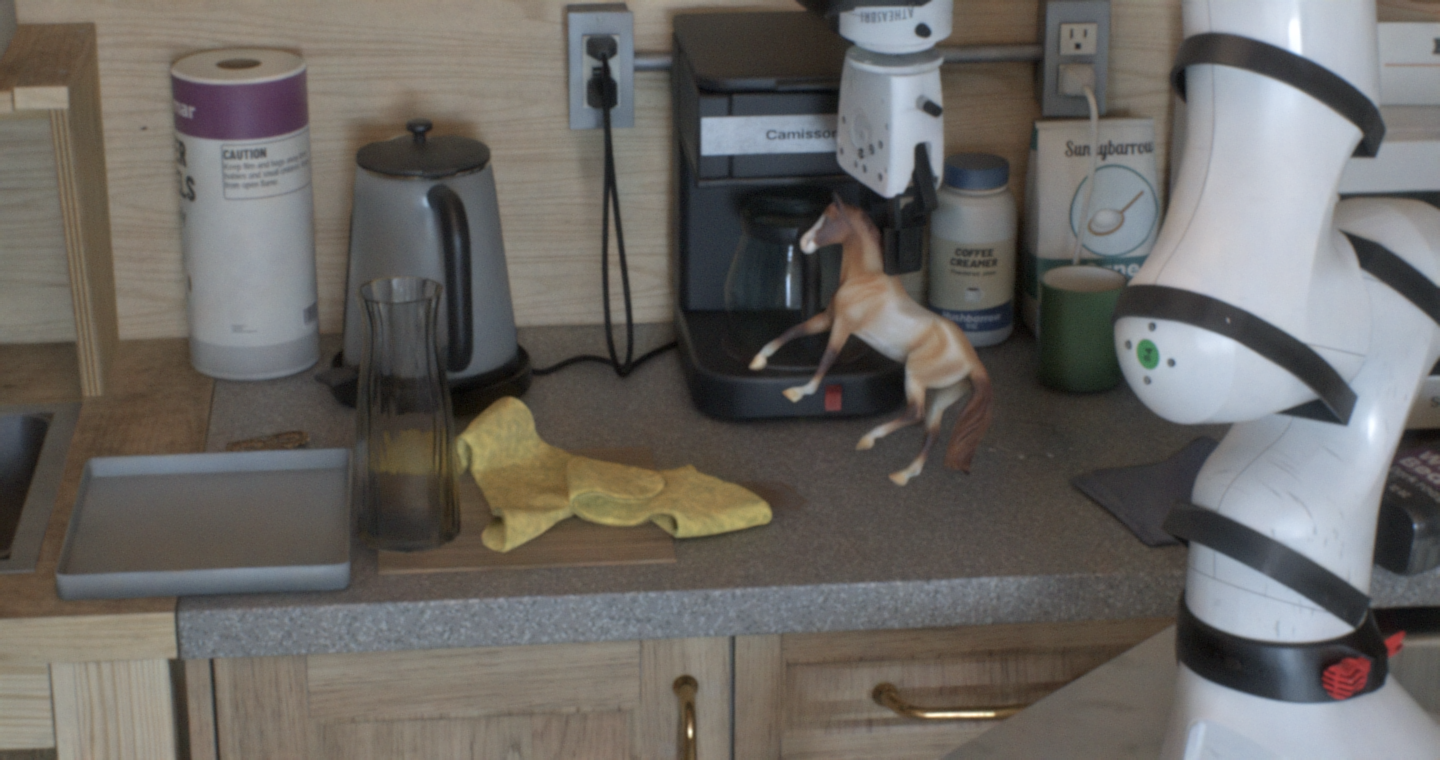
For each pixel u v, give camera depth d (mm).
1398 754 1696
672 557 2189
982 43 2656
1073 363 2518
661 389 2544
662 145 2661
